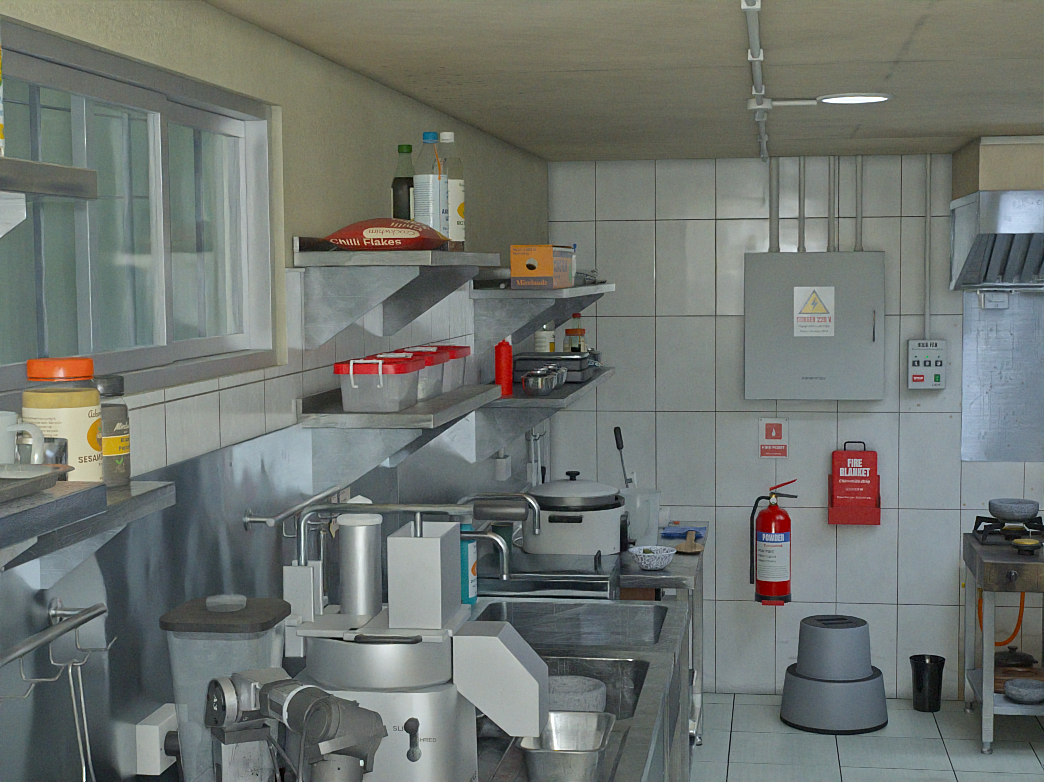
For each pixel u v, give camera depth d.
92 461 1.950
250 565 2.909
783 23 2.998
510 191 5.839
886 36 3.180
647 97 4.276
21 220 1.488
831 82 3.968
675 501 6.835
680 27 3.036
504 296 5.028
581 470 6.887
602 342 6.828
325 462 3.290
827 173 6.629
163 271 2.616
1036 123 5.177
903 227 6.600
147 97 2.544
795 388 6.580
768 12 2.867
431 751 2.480
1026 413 6.581
